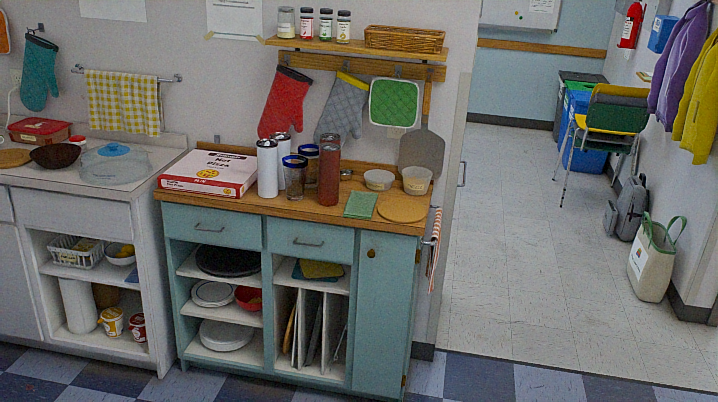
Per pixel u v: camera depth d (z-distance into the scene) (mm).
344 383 2324
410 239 1962
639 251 3212
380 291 2074
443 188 2261
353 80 2075
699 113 2713
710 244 2806
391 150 2234
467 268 3360
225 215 2059
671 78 3158
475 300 3078
